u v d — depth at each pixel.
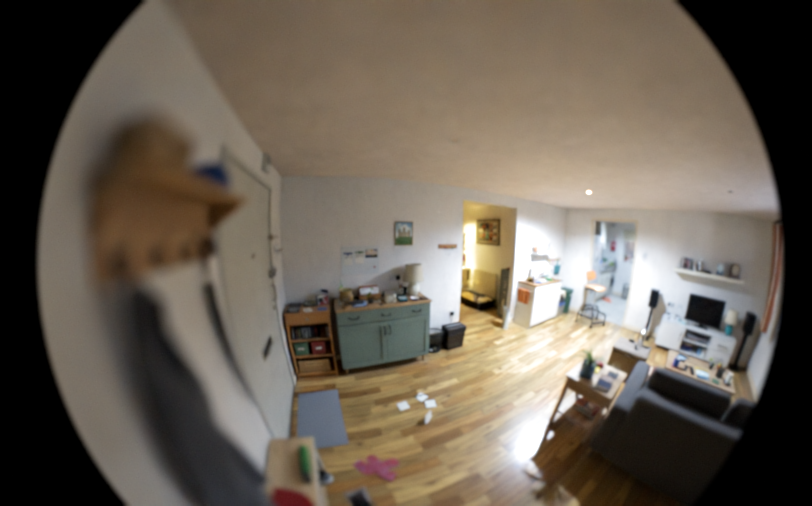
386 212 2.542
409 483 0.969
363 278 2.547
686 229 1.568
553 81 0.549
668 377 0.573
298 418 1.471
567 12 0.213
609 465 0.681
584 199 2.689
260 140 1.078
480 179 2.381
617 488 0.459
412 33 0.430
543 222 3.714
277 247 1.919
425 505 0.790
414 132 1.229
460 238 2.990
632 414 0.652
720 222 0.907
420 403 1.829
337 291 2.446
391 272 2.671
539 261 3.797
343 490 0.866
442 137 1.293
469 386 2.054
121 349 0.159
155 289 0.323
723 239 0.880
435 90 0.766
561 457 0.953
